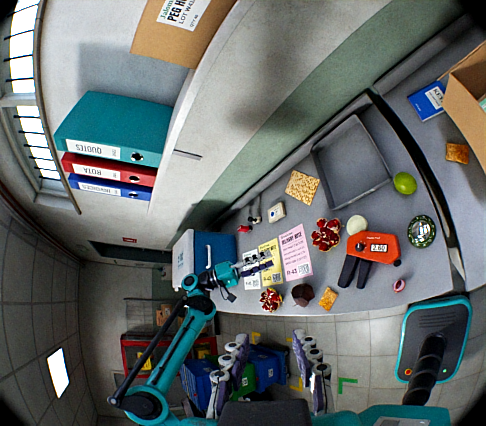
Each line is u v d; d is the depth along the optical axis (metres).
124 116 0.402
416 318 0.616
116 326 2.613
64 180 0.709
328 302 0.556
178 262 1.152
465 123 0.152
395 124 0.587
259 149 0.753
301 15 0.272
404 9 0.140
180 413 2.231
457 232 0.242
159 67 0.387
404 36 0.229
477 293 0.374
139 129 0.410
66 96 0.355
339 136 0.612
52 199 0.956
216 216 1.345
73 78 0.313
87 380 1.689
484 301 0.298
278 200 0.888
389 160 0.442
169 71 0.406
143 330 2.859
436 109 0.274
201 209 1.221
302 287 0.613
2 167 0.440
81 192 0.863
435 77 0.248
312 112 0.579
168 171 0.828
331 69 0.415
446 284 0.243
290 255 0.764
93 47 0.259
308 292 0.603
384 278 0.413
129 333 2.556
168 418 0.212
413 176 0.372
